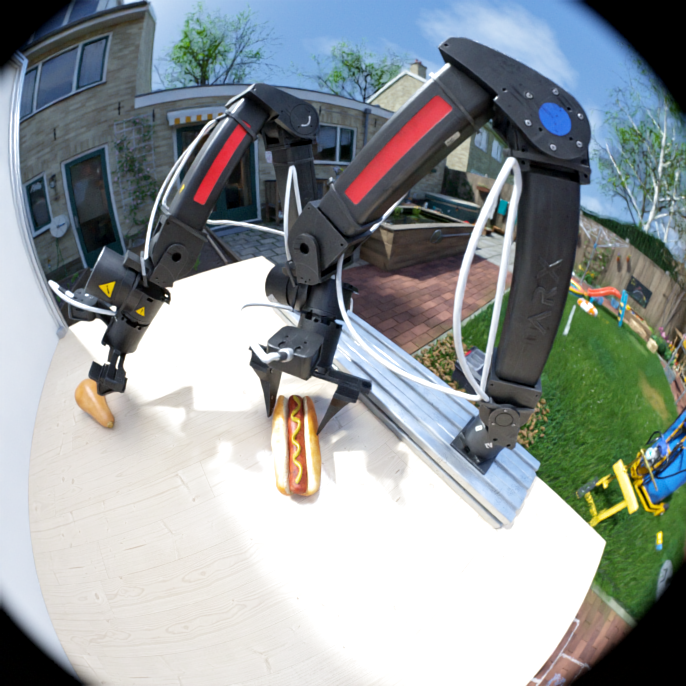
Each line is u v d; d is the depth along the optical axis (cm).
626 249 274.4
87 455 25.3
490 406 20.5
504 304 235.2
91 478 22.5
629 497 35.5
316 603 16.4
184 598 14.0
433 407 35.0
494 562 17.6
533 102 6.2
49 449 22.6
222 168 23.6
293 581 18.5
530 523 20.5
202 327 54.3
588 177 7.1
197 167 21.6
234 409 37.6
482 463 25.9
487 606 12.6
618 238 288.0
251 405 38.5
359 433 35.4
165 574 15.8
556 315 13.8
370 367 40.8
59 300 150.9
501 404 20.0
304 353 21.7
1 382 16.7
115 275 20.7
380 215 22.4
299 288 29.7
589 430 99.3
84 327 52.7
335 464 31.3
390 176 16.6
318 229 22.9
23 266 28.7
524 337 16.5
